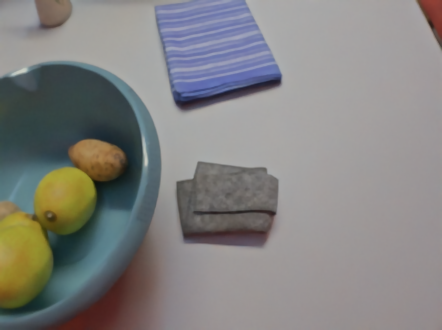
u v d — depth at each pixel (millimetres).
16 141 445
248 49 550
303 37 576
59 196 363
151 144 333
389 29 588
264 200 408
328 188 449
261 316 379
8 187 447
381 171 458
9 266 269
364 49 563
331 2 622
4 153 439
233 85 506
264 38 576
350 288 390
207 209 414
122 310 384
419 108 505
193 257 412
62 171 390
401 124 492
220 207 414
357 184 450
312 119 498
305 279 397
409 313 371
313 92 521
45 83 402
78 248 415
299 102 512
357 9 613
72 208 370
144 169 315
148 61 558
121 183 453
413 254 404
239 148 479
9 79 384
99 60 564
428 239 412
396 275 394
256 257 411
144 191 307
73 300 264
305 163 466
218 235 424
